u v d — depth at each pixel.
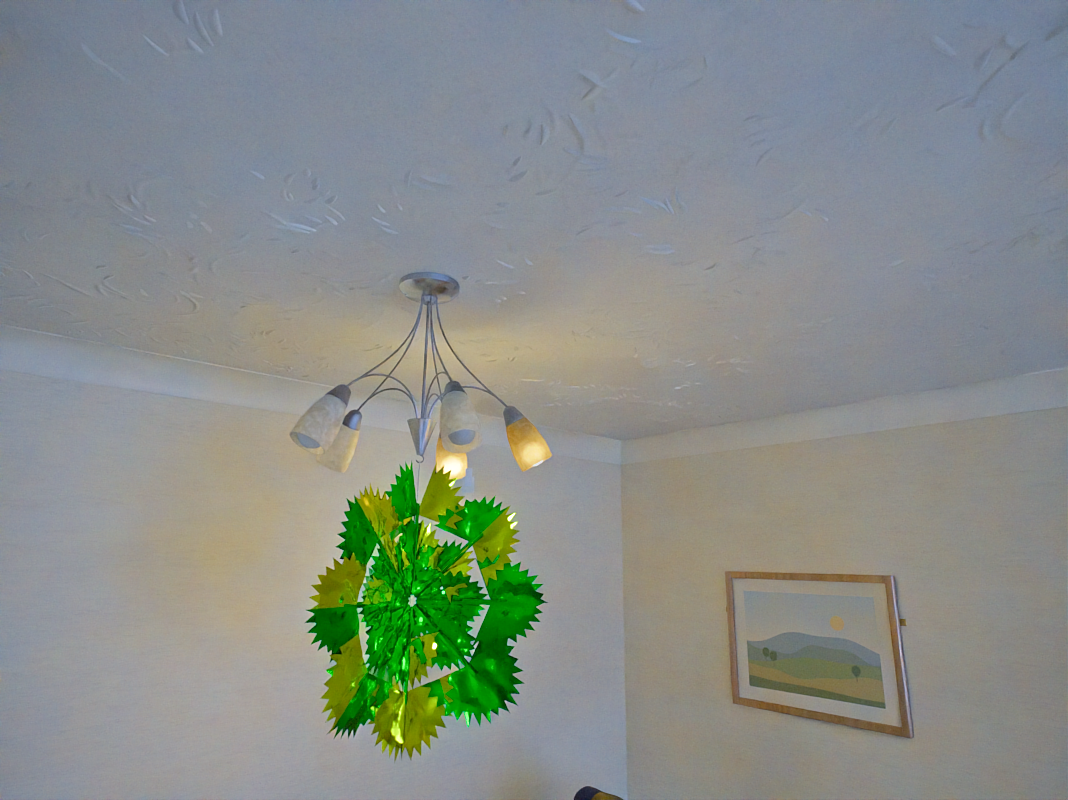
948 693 1.927
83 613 1.620
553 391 2.103
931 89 0.741
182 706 1.724
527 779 2.404
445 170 0.908
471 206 1.000
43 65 0.721
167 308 1.432
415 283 1.238
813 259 1.161
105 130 0.831
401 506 1.141
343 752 1.980
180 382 1.851
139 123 0.816
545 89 0.748
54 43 0.690
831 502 2.285
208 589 1.815
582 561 2.789
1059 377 1.818
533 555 2.615
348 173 0.918
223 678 1.800
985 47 0.680
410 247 1.135
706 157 0.871
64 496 1.637
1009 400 1.927
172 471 1.809
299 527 2.014
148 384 1.802
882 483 2.168
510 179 0.926
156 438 1.797
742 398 2.164
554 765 2.497
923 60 0.698
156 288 1.324
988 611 1.887
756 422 2.492
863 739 2.078
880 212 1.003
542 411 2.392
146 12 0.649
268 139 0.845
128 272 1.250
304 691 1.936
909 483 2.105
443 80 0.736
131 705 1.652
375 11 0.644
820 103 0.766
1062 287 1.266
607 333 1.556
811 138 0.829
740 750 2.380
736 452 2.606
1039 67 0.706
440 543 2.338
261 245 1.135
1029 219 1.018
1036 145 0.838
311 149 0.864
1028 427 1.891
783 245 1.111
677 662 2.645
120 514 1.710
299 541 2.006
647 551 2.856
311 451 1.076
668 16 0.646
